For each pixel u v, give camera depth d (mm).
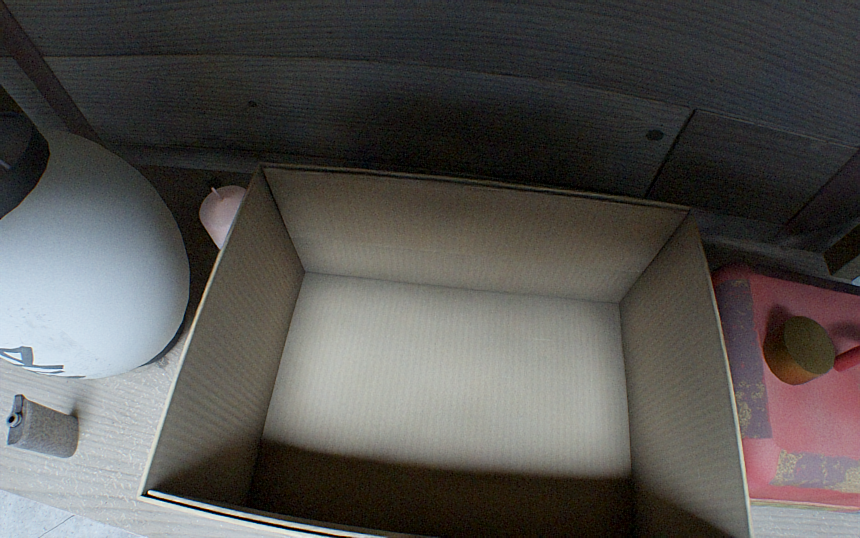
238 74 548
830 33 384
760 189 591
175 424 291
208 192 640
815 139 498
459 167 654
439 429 472
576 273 511
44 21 487
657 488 386
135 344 388
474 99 547
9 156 276
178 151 692
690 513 323
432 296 558
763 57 425
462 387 498
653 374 436
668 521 354
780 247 630
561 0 422
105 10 471
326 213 451
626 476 449
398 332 530
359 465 448
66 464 425
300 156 676
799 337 329
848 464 303
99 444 440
